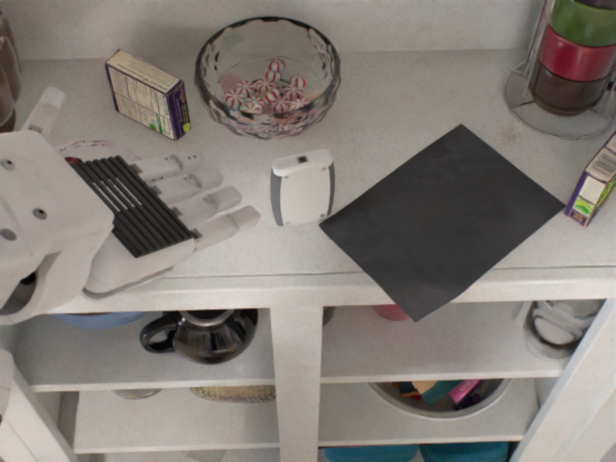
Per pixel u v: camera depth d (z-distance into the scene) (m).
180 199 0.559
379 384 1.268
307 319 0.866
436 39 0.951
